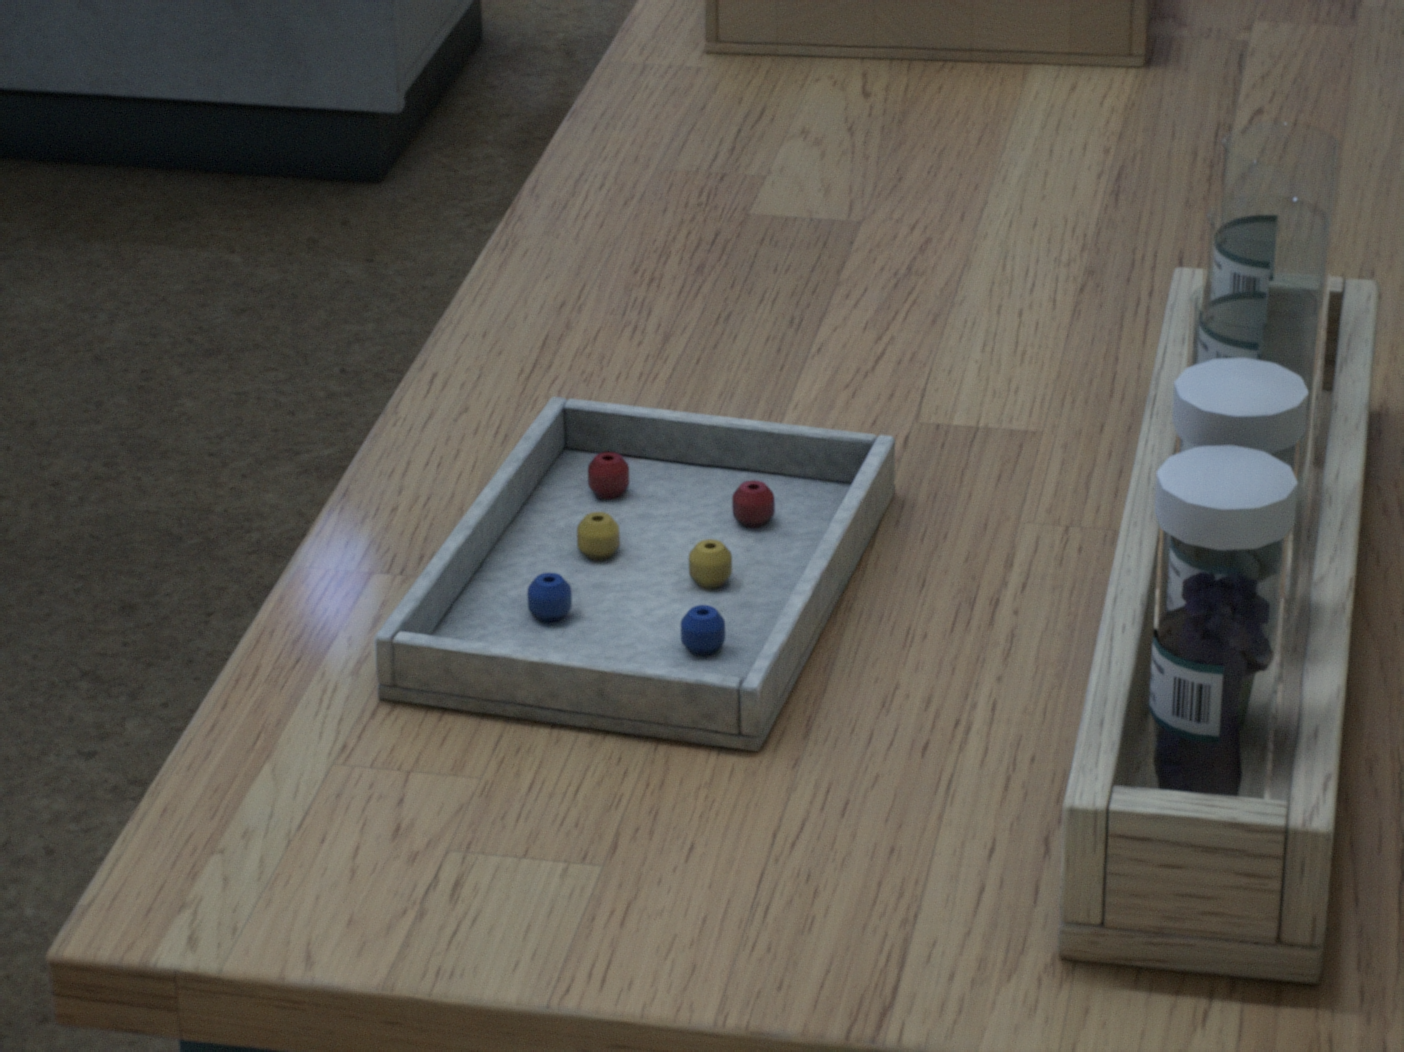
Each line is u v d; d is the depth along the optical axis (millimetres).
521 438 1206
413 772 1063
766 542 1174
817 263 1380
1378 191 1434
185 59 4001
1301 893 949
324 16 3944
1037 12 1550
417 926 993
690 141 1490
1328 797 951
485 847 1027
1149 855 953
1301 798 951
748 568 1159
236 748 1076
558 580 1126
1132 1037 943
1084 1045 941
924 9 1556
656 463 1224
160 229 3935
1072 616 1139
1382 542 1178
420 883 1011
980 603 1147
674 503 1198
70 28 4011
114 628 3166
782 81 1548
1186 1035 944
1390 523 1190
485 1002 962
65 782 2944
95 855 2849
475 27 4393
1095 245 1391
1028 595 1151
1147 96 1527
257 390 3580
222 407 3548
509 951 982
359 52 3955
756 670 1068
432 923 994
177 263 3855
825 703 1094
